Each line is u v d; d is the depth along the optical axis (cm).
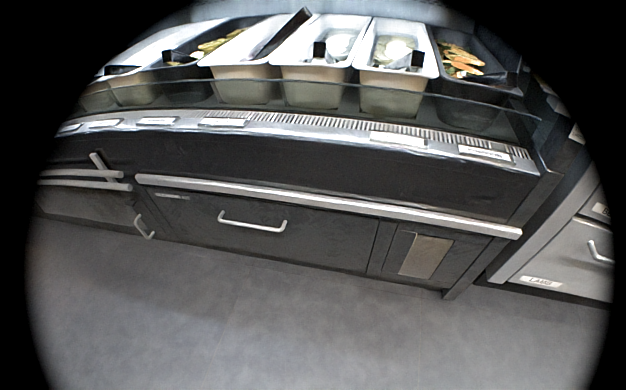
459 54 56.8
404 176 47.9
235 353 75.8
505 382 69.0
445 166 43.4
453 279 72.1
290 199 57.4
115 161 60.9
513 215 48.5
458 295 77.8
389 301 83.9
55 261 95.8
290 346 76.7
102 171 61.0
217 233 79.8
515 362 71.9
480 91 42.0
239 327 80.2
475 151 42.8
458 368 72.0
